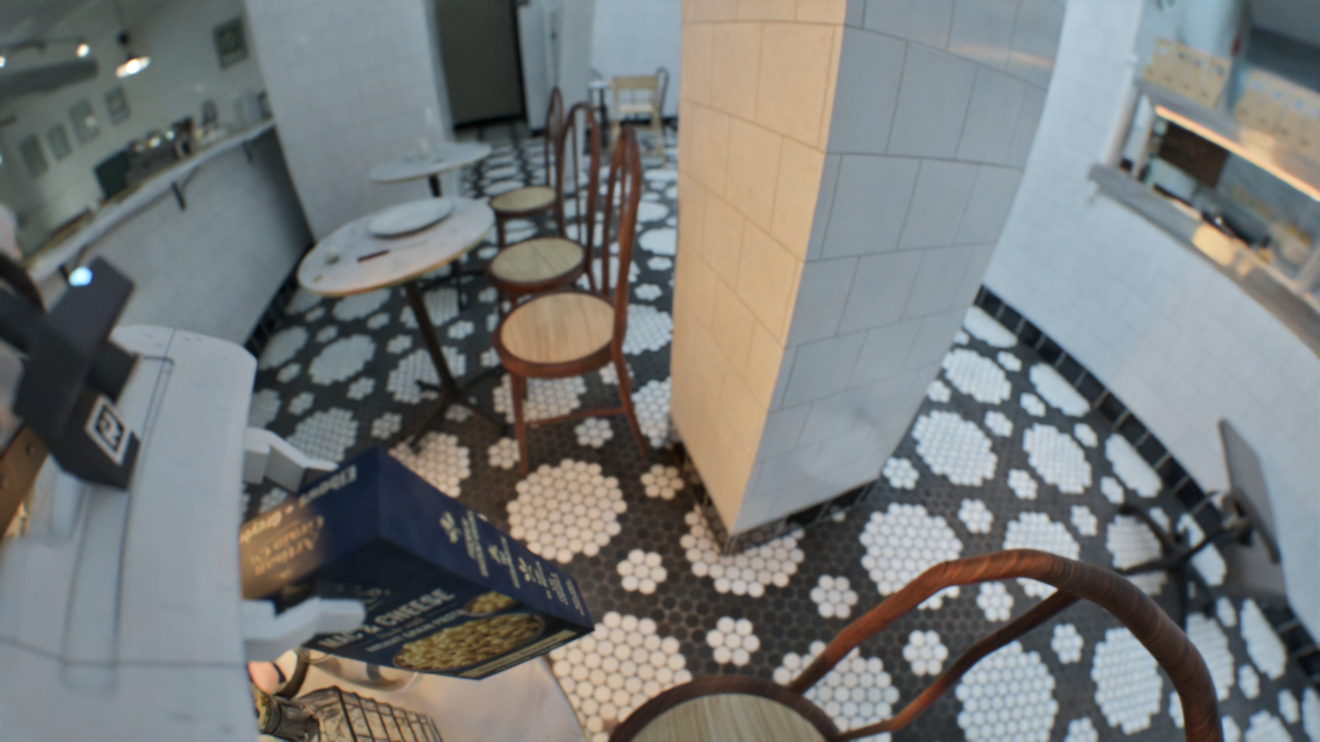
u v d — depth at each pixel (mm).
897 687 880
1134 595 159
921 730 783
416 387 1719
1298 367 557
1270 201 1410
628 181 3622
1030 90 472
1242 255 726
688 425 1265
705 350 1006
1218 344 907
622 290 1007
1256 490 532
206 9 3071
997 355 1888
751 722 531
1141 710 613
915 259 643
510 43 5446
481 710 325
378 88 1912
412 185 2363
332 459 1422
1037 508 1233
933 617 1011
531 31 4206
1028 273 1837
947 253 661
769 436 837
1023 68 441
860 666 937
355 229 1179
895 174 517
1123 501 1190
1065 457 1389
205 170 1410
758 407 809
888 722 391
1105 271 1403
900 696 861
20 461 50
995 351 1912
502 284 1450
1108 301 1422
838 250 578
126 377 65
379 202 2346
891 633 994
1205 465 994
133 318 968
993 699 800
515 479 1398
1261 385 723
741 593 1117
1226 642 620
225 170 1586
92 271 55
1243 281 751
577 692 917
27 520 55
